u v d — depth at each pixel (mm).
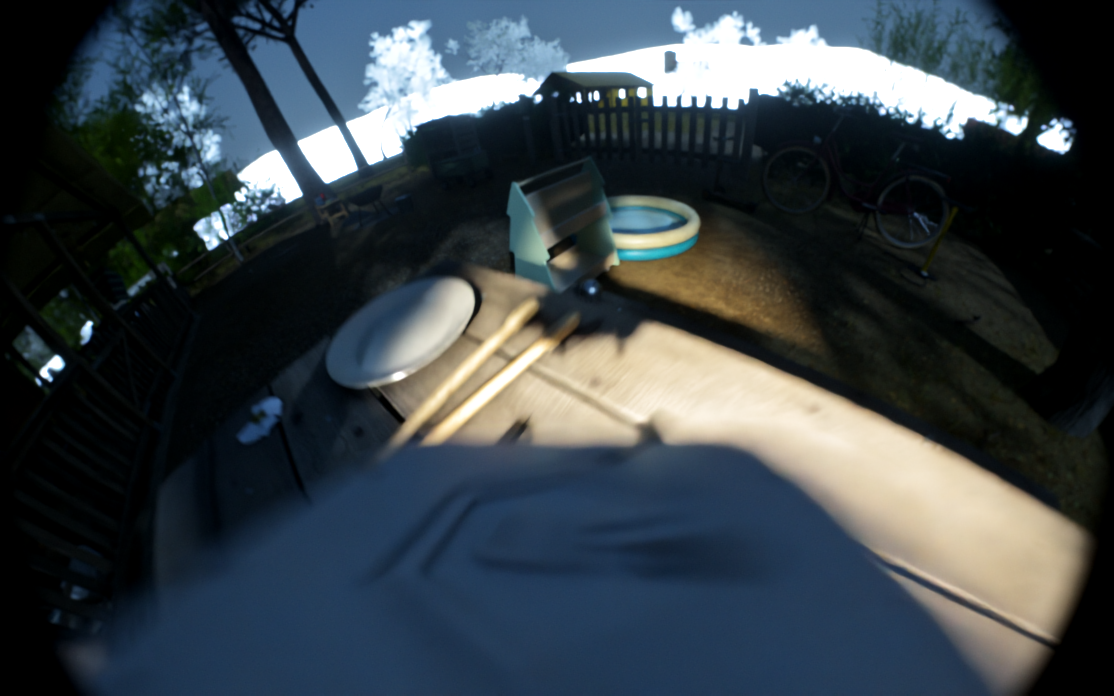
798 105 2440
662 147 3549
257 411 365
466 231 2870
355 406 351
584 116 3887
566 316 372
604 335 371
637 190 3106
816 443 229
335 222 5087
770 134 2887
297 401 377
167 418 1673
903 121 1830
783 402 266
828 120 2288
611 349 353
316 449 311
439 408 329
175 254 4638
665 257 1903
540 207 1401
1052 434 502
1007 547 102
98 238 1928
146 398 1557
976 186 1470
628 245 1848
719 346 732
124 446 1106
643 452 57
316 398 375
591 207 1561
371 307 489
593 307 414
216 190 5073
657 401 294
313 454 307
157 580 188
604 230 1767
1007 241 1407
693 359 324
